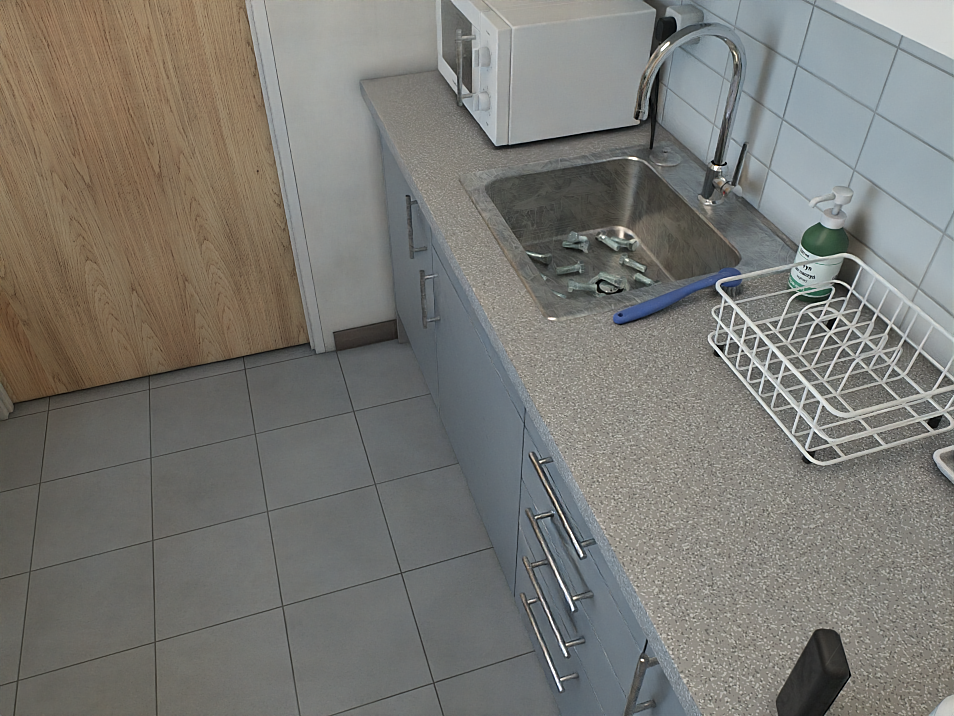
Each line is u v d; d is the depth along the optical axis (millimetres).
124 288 2293
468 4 1696
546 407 1146
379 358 2586
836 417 1128
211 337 2499
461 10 1752
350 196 2266
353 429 2349
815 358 1161
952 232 1127
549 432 1110
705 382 1184
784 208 1473
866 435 1071
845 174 1305
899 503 1013
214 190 2186
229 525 2091
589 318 1299
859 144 1261
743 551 960
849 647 866
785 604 906
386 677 1777
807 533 979
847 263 1344
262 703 1734
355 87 2064
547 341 1256
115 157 2044
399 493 2168
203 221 2236
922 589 920
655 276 1673
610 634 1164
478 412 1703
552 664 1392
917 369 1203
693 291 1305
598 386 1178
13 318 2244
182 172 2125
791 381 1184
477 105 1704
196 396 2457
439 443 2305
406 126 1835
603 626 1188
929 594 915
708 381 1185
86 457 2272
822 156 1347
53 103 1914
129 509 2132
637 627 1050
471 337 1617
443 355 1945
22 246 2118
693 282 1369
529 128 1721
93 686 1765
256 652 1823
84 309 2296
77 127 1967
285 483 2196
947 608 901
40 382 2409
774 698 824
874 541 970
